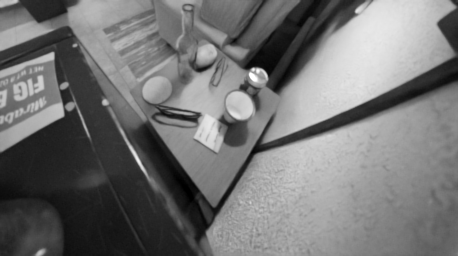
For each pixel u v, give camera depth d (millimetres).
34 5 1333
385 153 116
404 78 148
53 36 299
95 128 188
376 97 158
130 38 1396
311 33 1225
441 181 74
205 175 343
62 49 274
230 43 705
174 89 500
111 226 126
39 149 162
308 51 821
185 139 397
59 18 1507
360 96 200
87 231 121
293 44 1255
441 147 84
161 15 1021
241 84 491
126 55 1249
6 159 149
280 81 1029
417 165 89
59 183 143
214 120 434
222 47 695
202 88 512
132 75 1126
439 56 123
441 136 87
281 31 1694
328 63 411
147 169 167
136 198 144
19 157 153
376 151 125
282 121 434
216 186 329
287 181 214
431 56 132
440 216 67
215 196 316
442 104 98
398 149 108
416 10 194
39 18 1415
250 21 590
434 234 65
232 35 645
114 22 1543
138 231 126
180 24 881
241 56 664
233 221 256
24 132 170
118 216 132
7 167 144
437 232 65
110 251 114
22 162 150
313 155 205
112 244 118
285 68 1049
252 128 431
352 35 376
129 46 1324
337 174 146
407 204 80
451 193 69
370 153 129
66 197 136
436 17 152
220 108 467
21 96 198
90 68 256
